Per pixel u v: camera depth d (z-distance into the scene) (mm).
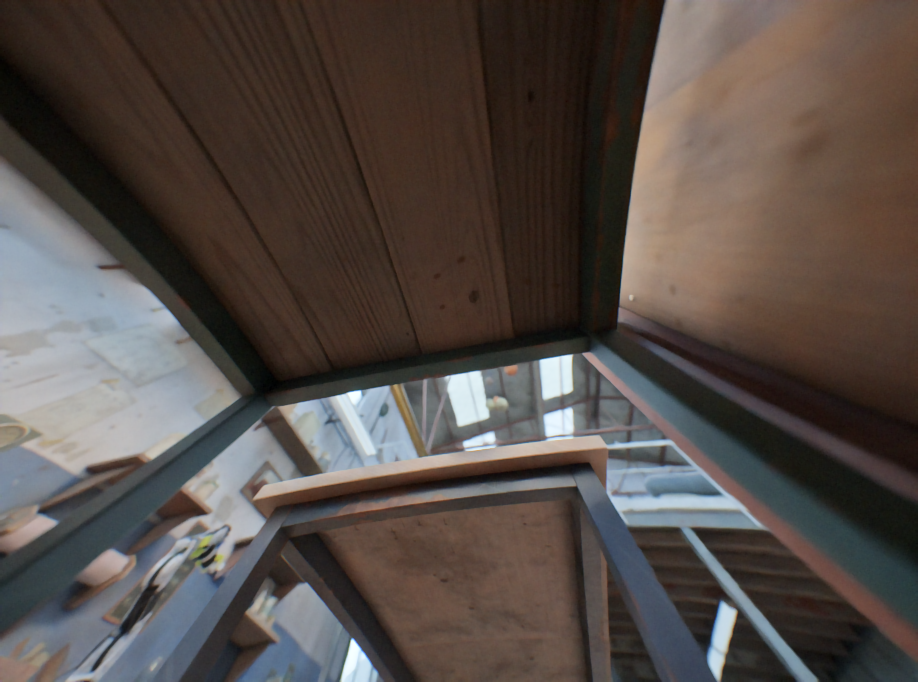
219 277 361
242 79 271
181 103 281
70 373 1602
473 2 245
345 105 275
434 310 380
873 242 180
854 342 195
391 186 306
